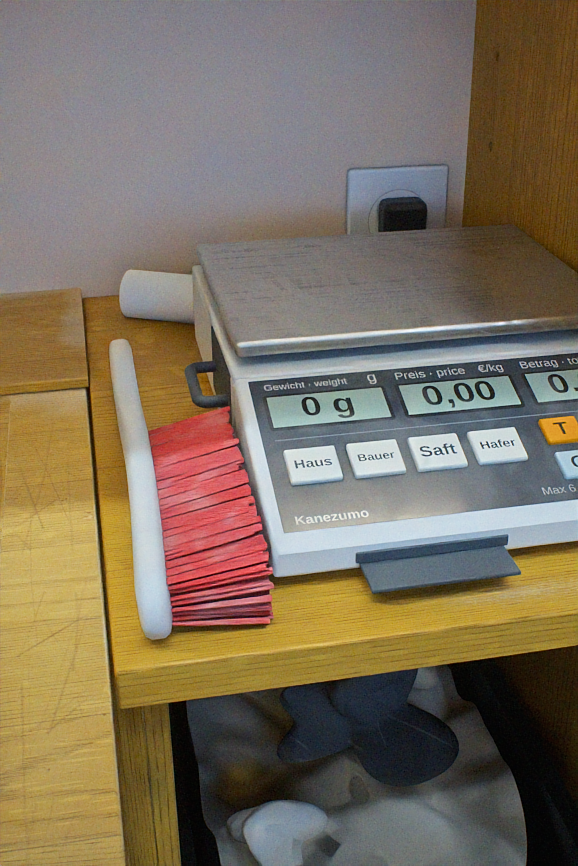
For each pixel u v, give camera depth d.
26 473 0.610
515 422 0.564
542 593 0.507
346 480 0.528
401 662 0.488
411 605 0.499
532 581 0.516
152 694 0.468
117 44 0.779
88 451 0.633
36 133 0.796
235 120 0.821
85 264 0.849
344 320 0.604
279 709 0.896
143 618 0.459
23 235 0.829
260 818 0.691
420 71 0.832
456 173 0.876
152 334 0.791
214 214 0.851
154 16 0.775
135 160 0.820
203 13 0.781
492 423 0.562
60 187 0.818
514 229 0.755
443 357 0.598
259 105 0.819
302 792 0.791
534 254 0.706
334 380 0.578
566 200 0.700
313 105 0.827
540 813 0.777
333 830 0.787
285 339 0.581
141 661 0.465
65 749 0.418
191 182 0.836
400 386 0.577
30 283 0.847
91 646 0.474
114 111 0.800
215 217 0.853
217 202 0.847
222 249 0.717
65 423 0.665
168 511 0.516
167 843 0.547
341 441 0.547
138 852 0.543
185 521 0.503
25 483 0.600
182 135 0.818
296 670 0.478
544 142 0.724
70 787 0.401
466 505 0.522
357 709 0.774
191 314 0.790
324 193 0.861
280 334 0.586
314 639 0.478
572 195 0.690
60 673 0.458
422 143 0.858
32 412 0.679
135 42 0.781
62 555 0.537
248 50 0.799
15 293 0.845
